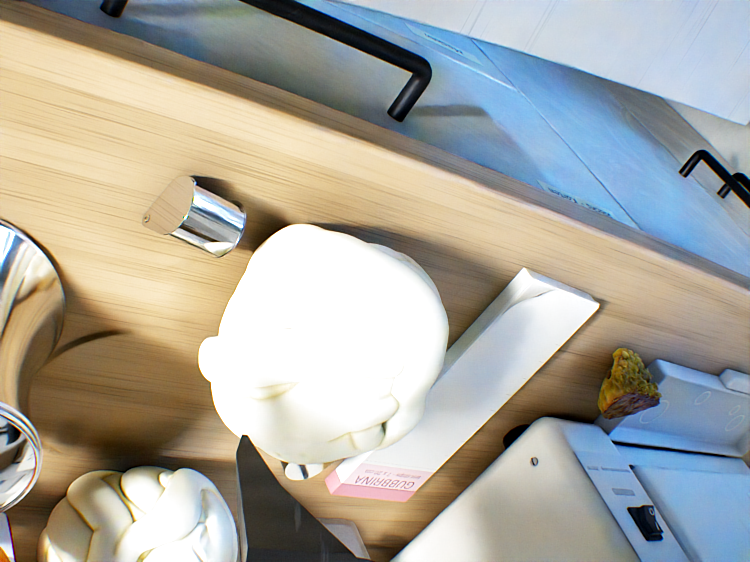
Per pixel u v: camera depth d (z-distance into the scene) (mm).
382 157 419
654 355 651
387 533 686
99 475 483
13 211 360
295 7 437
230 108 368
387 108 520
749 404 789
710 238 779
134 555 445
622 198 687
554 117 771
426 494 664
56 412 454
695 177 991
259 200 409
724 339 681
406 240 463
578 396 647
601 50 473
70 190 365
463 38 814
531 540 589
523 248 504
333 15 618
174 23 438
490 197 464
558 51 463
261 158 392
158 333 443
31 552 534
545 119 746
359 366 383
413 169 431
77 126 345
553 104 815
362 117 483
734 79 530
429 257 479
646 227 662
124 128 355
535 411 638
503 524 610
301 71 486
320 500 613
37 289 375
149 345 446
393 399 404
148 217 384
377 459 578
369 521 661
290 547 178
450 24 426
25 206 361
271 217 418
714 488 686
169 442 506
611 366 636
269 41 496
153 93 349
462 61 733
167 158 373
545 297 523
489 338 530
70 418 461
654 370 652
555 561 570
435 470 617
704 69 513
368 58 580
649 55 489
